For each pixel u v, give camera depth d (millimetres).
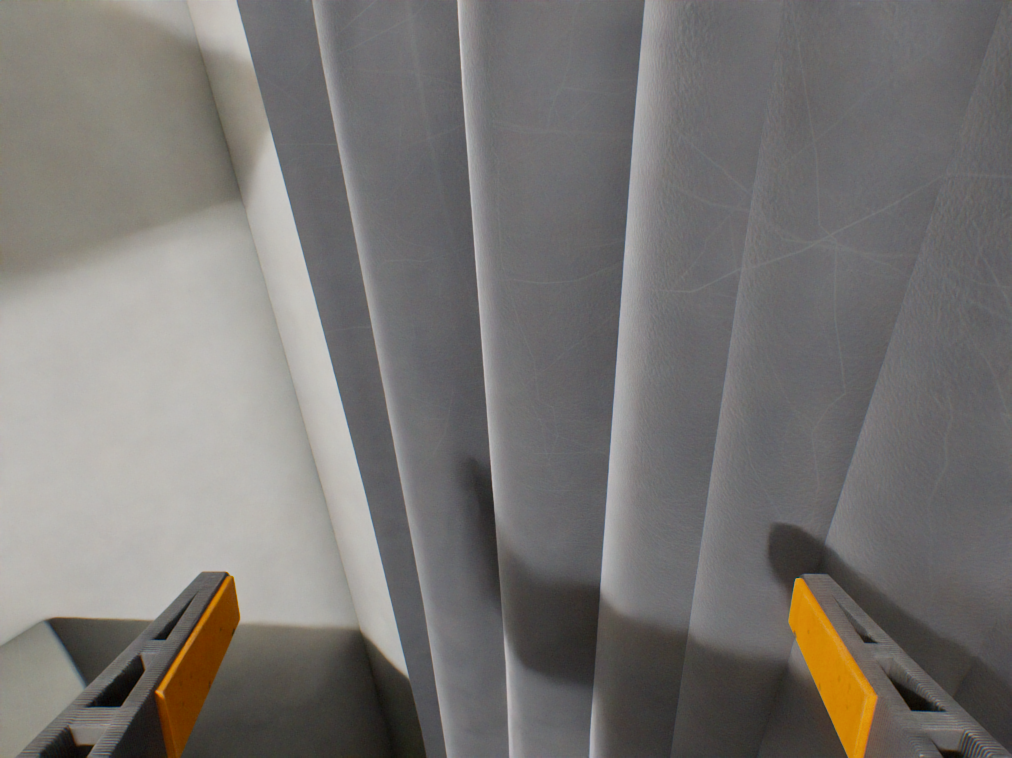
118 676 95
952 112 102
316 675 726
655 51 129
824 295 121
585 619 256
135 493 508
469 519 281
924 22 97
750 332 134
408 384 244
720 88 117
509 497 229
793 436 140
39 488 461
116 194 423
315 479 619
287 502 608
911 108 103
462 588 307
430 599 324
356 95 187
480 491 271
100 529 500
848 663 98
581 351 184
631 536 192
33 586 484
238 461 557
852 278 118
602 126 149
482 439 255
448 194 200
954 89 101
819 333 126
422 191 199
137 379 476
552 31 140
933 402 116
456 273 215
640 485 179
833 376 129
